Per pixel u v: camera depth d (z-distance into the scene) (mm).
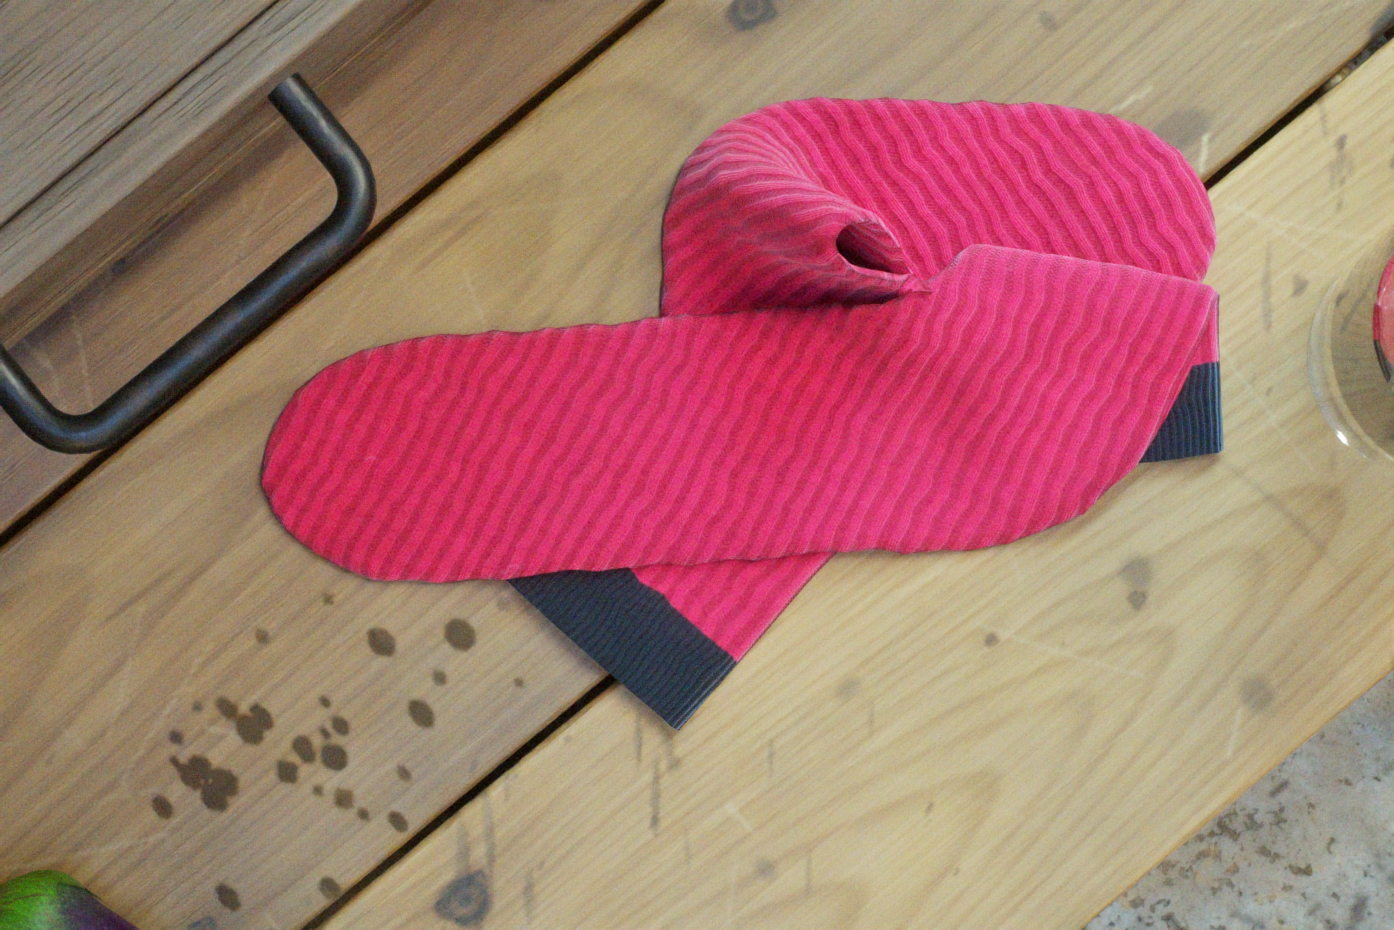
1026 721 938
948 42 945
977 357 926
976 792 938
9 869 937
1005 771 938
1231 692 939
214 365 953
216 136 794
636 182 943
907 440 934
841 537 933
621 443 934
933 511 936
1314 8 945
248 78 780
